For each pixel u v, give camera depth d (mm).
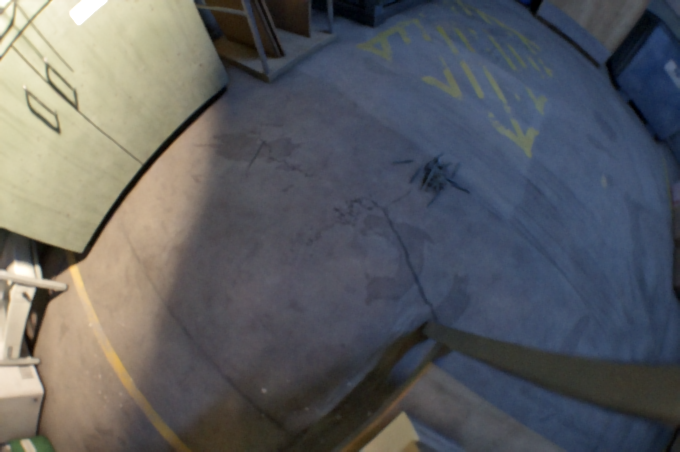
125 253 705
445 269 662
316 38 949
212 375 582
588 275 612
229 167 788
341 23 1054
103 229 740
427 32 1025
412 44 981
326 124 825
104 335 604
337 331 623
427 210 718
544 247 661
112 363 570
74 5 182
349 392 567
